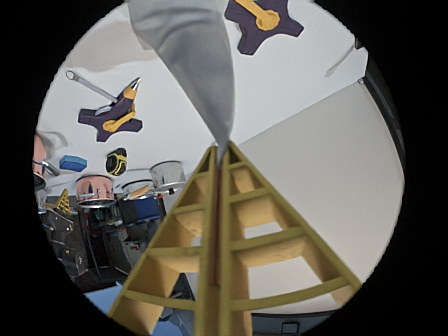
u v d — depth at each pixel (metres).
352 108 0.497
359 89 0.466
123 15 0.141
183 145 0.653
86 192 0.558
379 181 0.428
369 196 0.454
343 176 0.532
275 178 0.719
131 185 0.863
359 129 0.484
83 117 0.275
